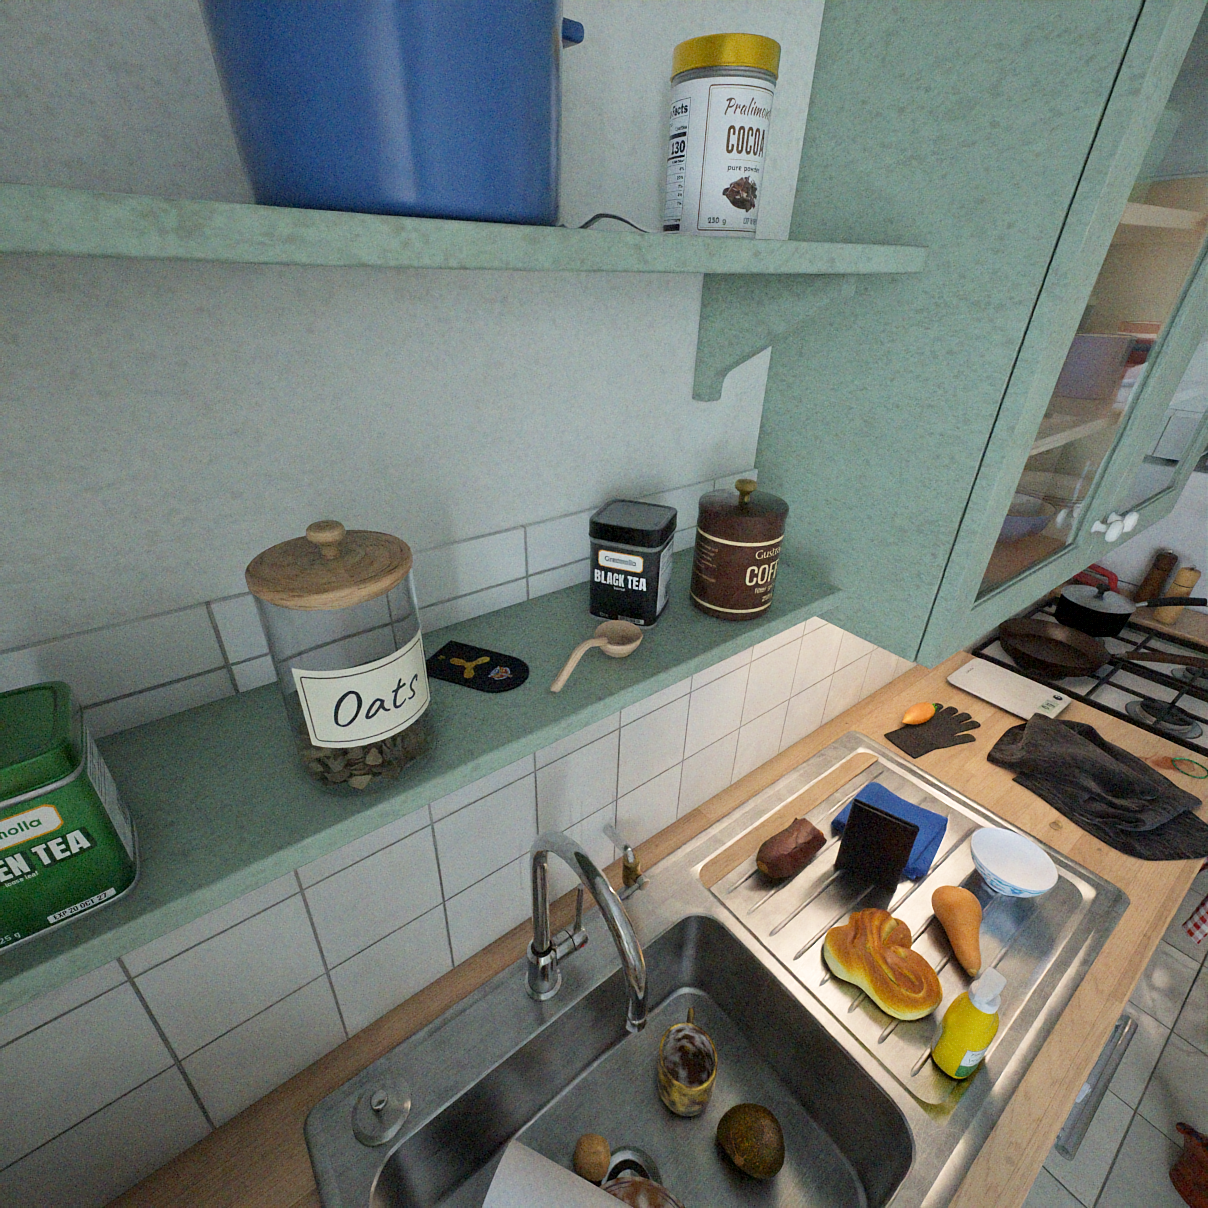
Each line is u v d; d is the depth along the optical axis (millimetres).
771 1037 933
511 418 613
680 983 1044
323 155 301
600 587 650
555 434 652
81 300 397
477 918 890
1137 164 539
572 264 364
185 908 377
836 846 1109
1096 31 501
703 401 738
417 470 575
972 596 739
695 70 473
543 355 607
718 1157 859
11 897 336
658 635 645
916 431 687
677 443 769
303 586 369
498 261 337
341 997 782
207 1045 683
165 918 372
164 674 504
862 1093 812
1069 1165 1454
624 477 737
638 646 626
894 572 755
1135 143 521
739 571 643
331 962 747
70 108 366
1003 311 594
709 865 1063
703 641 637
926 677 1569
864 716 1426
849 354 724
